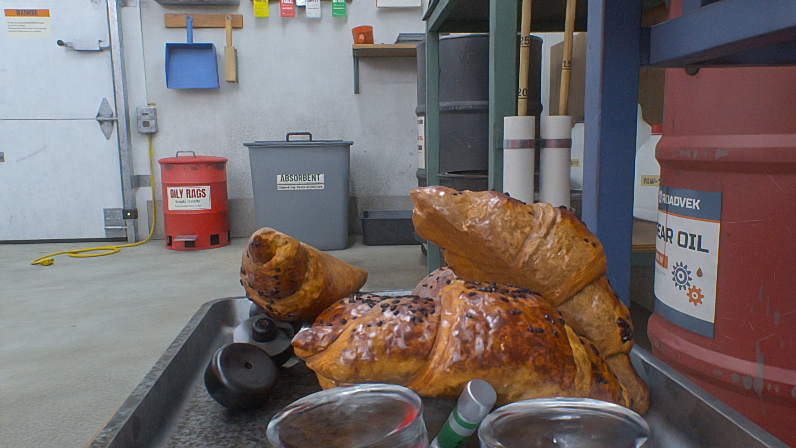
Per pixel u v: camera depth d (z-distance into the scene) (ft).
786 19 1.065
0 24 9.224
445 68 6.816
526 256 0.986
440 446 0.854
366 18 9.777
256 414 1.086
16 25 9.240
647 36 1.550
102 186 9.661
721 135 2.249
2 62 9.301
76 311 5.763
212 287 6.618
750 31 1.160
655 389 1.050
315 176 8.484
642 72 5.594
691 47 1.360
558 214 1.012
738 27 1.195
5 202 9.593
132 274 7.343
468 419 0.803
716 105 2.260
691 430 0.942
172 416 1.060
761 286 2.183
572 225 1.000
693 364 2.409
